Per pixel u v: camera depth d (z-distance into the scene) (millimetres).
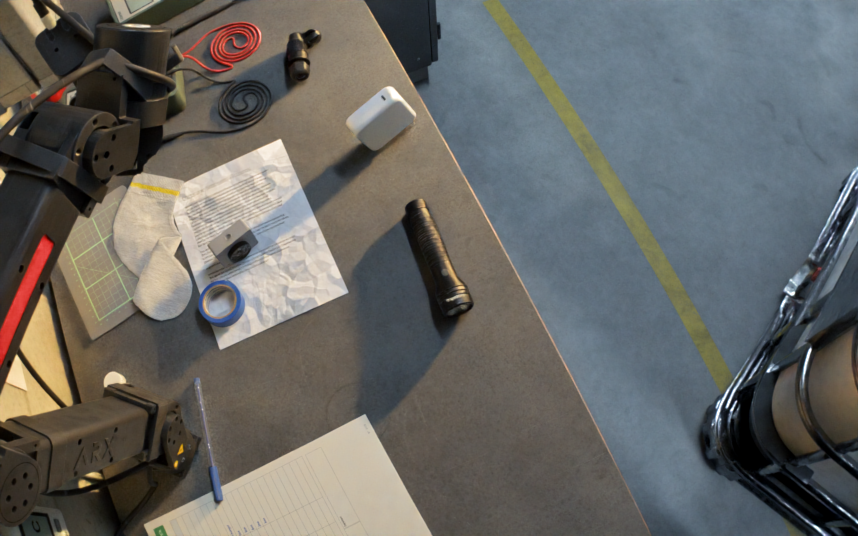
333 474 781
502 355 822
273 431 802
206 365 831
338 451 790
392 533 757
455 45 2038
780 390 1292
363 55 973
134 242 881
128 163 503
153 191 911
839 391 1042
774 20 2054
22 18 572
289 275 864
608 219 1831
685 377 1682
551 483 770
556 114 1944
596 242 1810
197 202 904
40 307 840
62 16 514
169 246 874
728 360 1690
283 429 802
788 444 1279
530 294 1771
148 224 893
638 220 1827
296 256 872
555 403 801
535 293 1771
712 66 1990
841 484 1218
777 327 1591
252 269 869
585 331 1733
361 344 833
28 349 757
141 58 496
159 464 710
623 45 2022
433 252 836
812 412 1110
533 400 803
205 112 953
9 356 428
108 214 903
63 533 611
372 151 919
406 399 809
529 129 1930
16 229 424
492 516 761
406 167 909
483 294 848
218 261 875
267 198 901
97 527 731
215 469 781
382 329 838
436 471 780
